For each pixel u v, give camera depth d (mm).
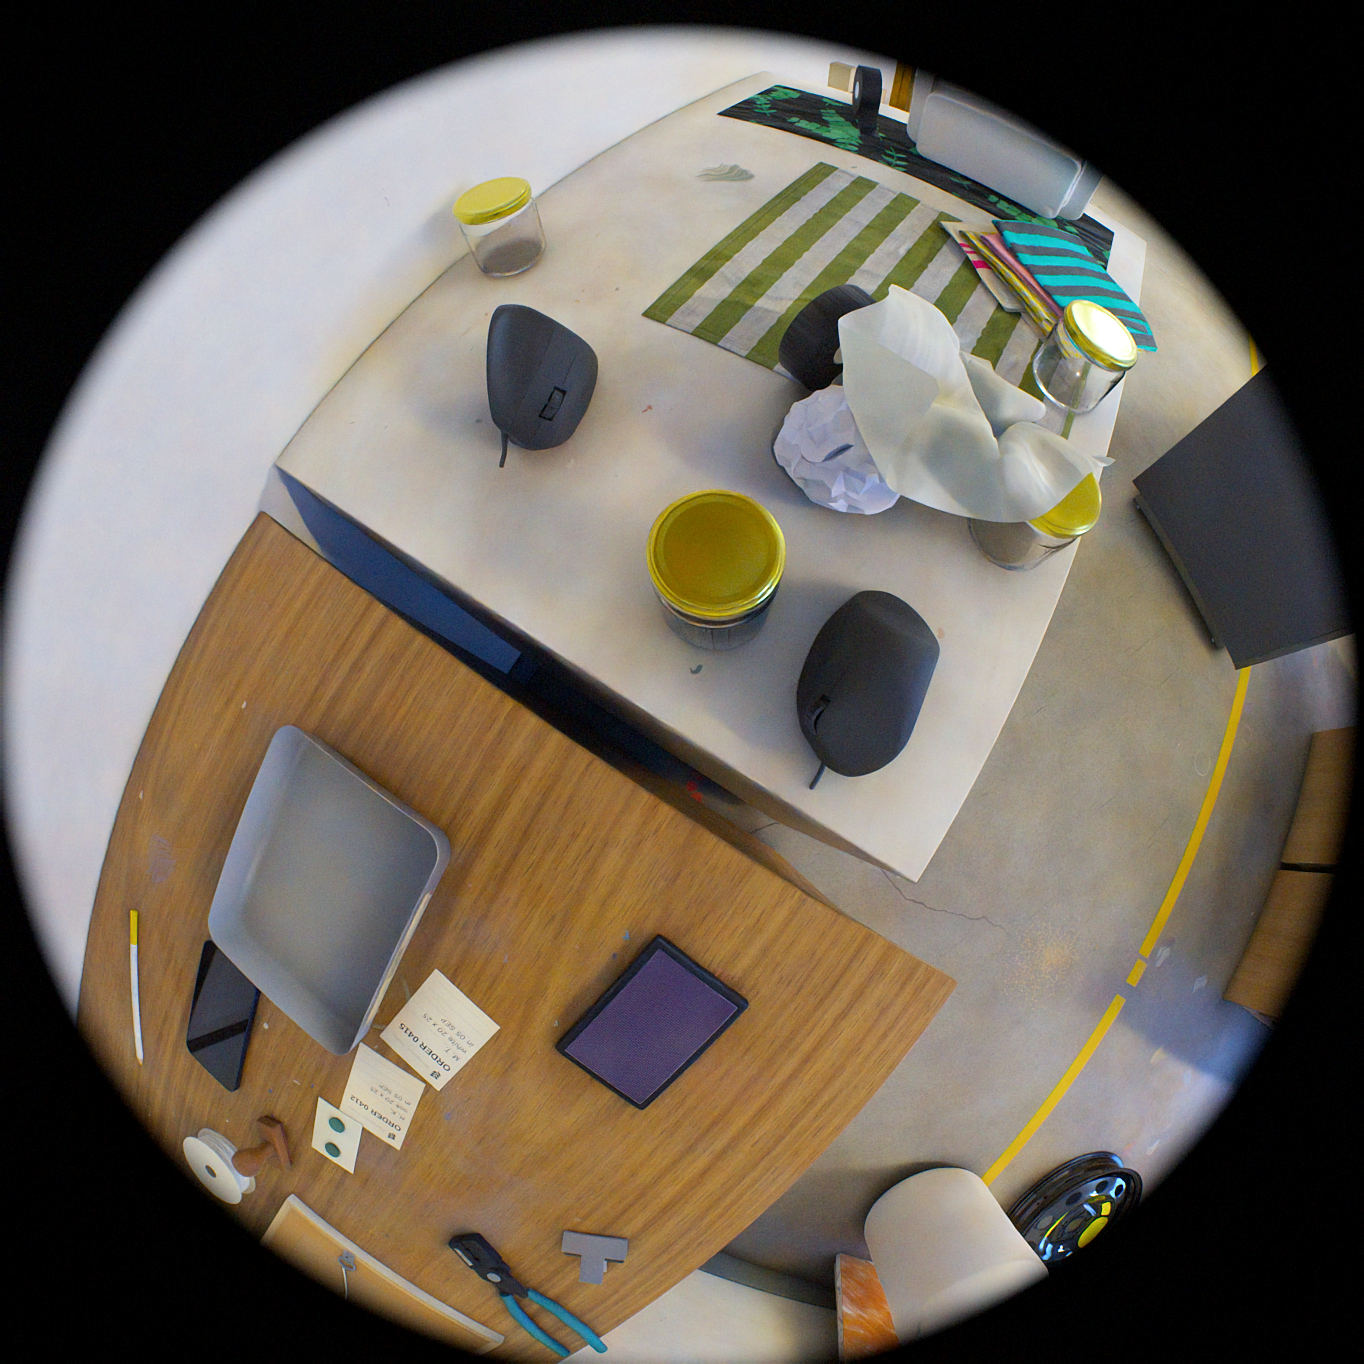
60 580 257
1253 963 1007
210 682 409
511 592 380
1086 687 1225
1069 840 1178
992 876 1181
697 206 430
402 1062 357
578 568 379
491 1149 344
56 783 313
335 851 382
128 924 383
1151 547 1263
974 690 355
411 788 386
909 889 1190
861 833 347
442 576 385
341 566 589
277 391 372
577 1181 338
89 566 281
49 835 314
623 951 364
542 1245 328
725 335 400
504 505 389
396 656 400
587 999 360
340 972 369
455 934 370
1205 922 1105
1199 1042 1044
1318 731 1139
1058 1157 1038
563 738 385
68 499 234
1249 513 864
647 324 407
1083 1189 920
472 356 413
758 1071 346
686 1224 328
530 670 1272
